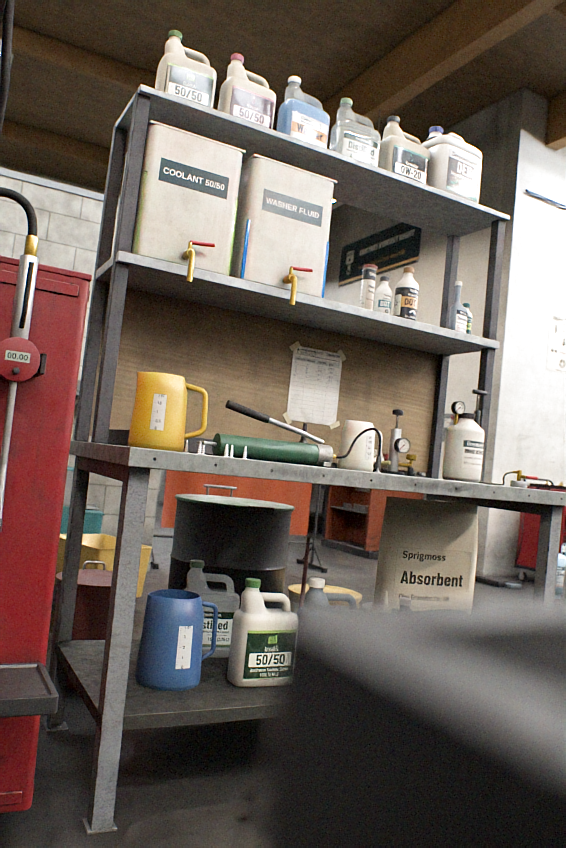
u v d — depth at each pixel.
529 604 0.119
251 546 2.552
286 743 0.090
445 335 2.491
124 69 7.229
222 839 1.580
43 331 1.399
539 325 7.002
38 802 1.648
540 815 0.054
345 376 2.655
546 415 7.058
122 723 1.580
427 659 0.076
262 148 2.256
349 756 0.077
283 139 2.177
